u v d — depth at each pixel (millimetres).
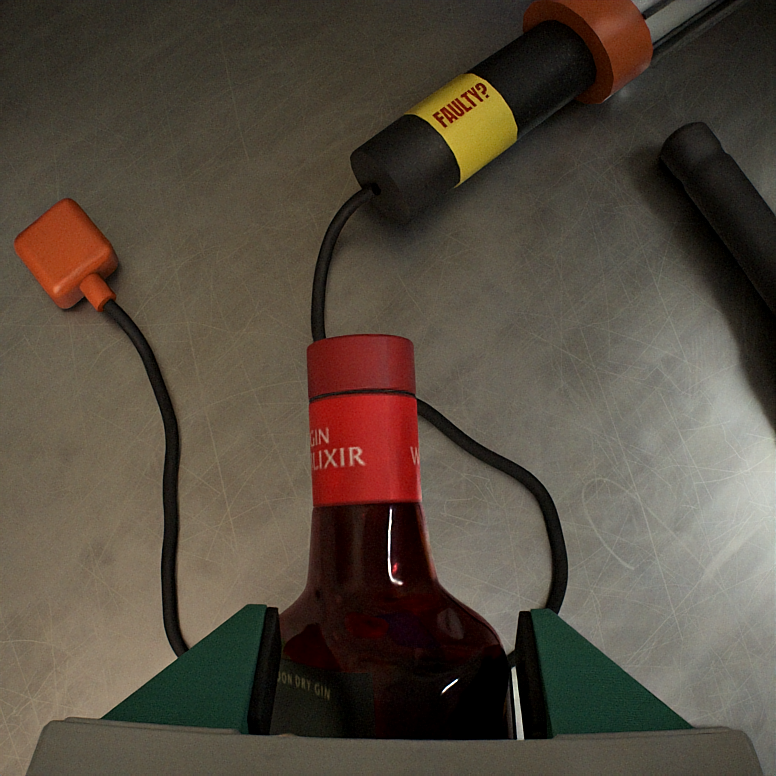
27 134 415
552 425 413
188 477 393
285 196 421
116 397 396
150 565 384
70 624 376
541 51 394
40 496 384
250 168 422
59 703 369
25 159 412
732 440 420
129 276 406
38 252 380
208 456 395
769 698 400
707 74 459
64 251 381
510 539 402
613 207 436
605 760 101
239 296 410
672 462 415
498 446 409
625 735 127
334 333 411
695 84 457
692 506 413
